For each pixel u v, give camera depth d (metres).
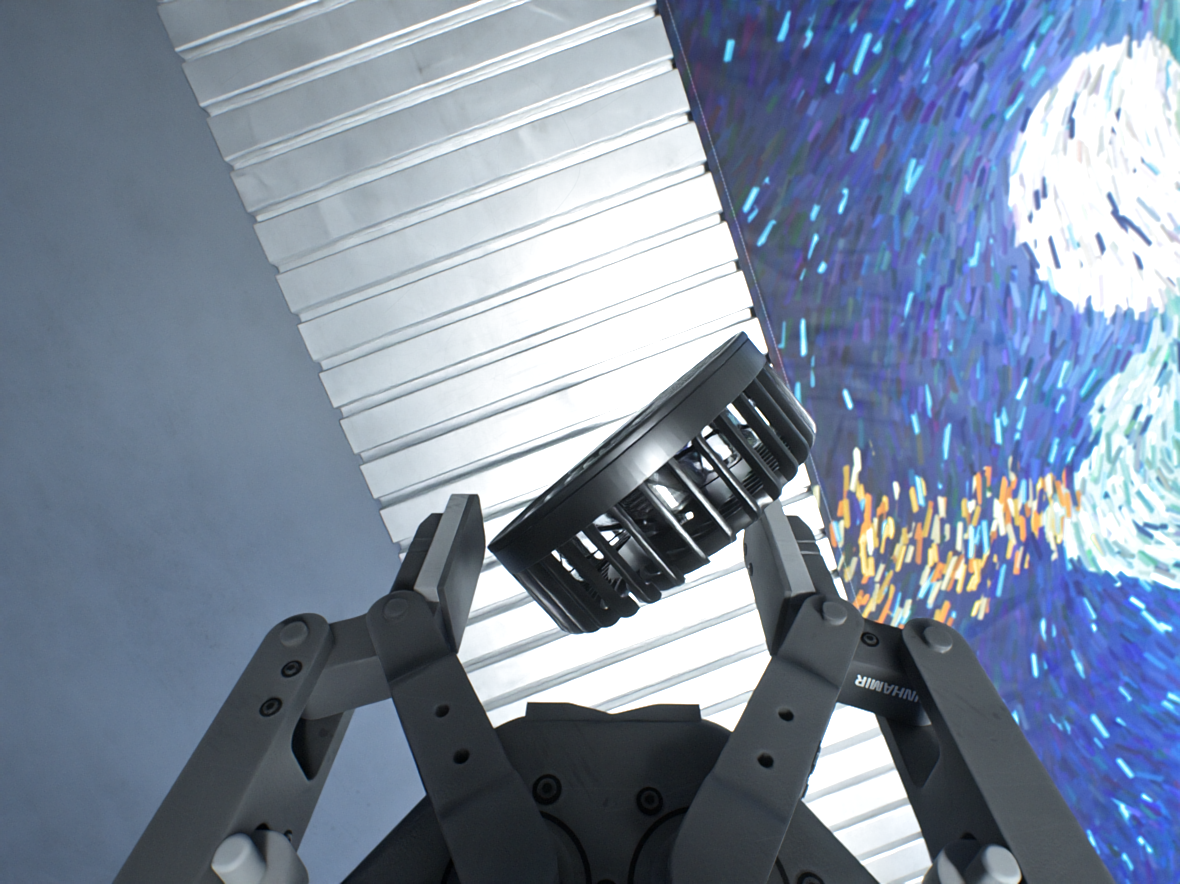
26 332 1.161
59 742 1.279
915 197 0.457
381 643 0.112
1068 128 0.457
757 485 0.144
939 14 0.440
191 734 1.295
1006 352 0.479
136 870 0.080
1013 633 0.514
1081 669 0.523
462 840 0.076
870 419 0.479
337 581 1.268
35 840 1.306
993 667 0.518
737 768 0.087
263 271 1.173
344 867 1.362
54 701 1.266
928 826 0.103
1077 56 0.450
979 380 0.481
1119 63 0.453
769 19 0.433
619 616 0.139
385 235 0.438
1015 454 0.491
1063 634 0.517
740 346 0.150
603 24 0.431
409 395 0.455
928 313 0.470
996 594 0.508
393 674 0.106
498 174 0.437
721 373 0.138
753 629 0.499
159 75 1.113
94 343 1.172
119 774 1.298
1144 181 0.467
